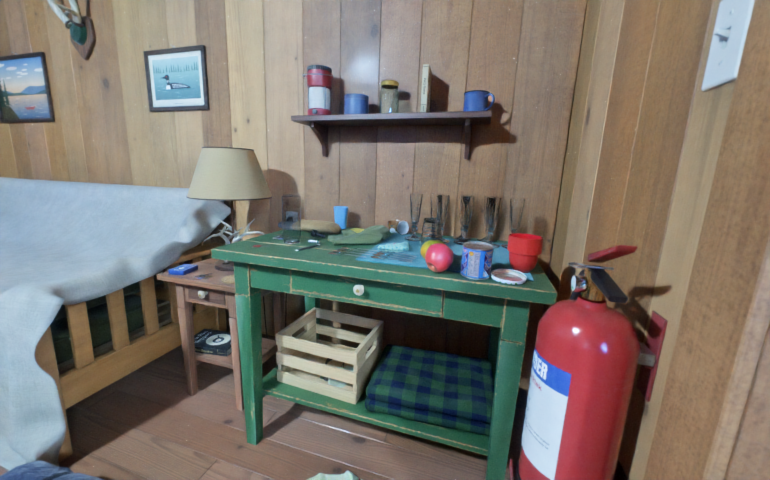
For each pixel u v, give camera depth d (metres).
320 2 1.413
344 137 1.488
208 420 1.332
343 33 1.406
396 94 1.382
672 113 0.536
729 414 0.349
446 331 1.504
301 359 1.218
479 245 0.844
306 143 1.552
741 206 0.351
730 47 0.409
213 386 1.540
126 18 1.750
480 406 1.033
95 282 1.129
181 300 1.376
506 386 0.873
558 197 1.262
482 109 1.187
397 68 1.362
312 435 1.274
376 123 1.363
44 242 1.782
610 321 0.499
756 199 0.333
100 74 1.878
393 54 1.358
